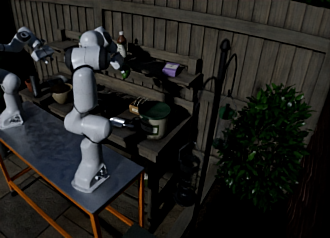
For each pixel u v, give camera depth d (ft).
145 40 6.782
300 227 3.347
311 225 2.822
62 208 7.443
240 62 5.720
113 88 7.589
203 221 5.384
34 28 8.915
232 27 5.375
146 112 5.518
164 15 6.059
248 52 5.546
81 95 3.906
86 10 7.336
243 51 5.567
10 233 6.601
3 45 5.646
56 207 7.458
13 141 5.614
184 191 3.479
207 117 6.893
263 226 5.830
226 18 5.351
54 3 7.822
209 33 5.801
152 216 6.716
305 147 5.699
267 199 4.601
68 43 7.777
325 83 4.870
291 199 5.208
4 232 6.605
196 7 5.676
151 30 6.520
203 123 7.011
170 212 7.491
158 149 5.497
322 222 2.450
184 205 3.275
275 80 5.503
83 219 7.175
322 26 4.530
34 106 6.844
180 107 6.650
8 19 9.502
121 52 6.485
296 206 4.320
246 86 5.914
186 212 5.968
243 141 4.298
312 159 4.450
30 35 5.980
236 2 5.157
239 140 4.671
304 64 5.009
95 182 4.680
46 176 4.814
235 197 5.233
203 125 7.040
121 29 6.976
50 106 6.768
